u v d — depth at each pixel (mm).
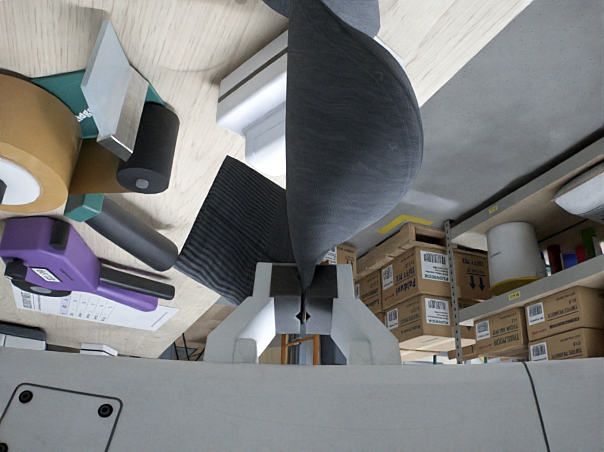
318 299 147
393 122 148
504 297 2057
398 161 152
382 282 2817
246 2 240
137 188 312
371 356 127
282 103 265
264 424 103
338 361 4013
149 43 266
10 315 929
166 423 102
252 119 279
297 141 151
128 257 586
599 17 1257
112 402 105
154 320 886
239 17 250
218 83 299
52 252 471
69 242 489
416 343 2572
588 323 1709
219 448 98
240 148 366
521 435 100
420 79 292
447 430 102
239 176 190
